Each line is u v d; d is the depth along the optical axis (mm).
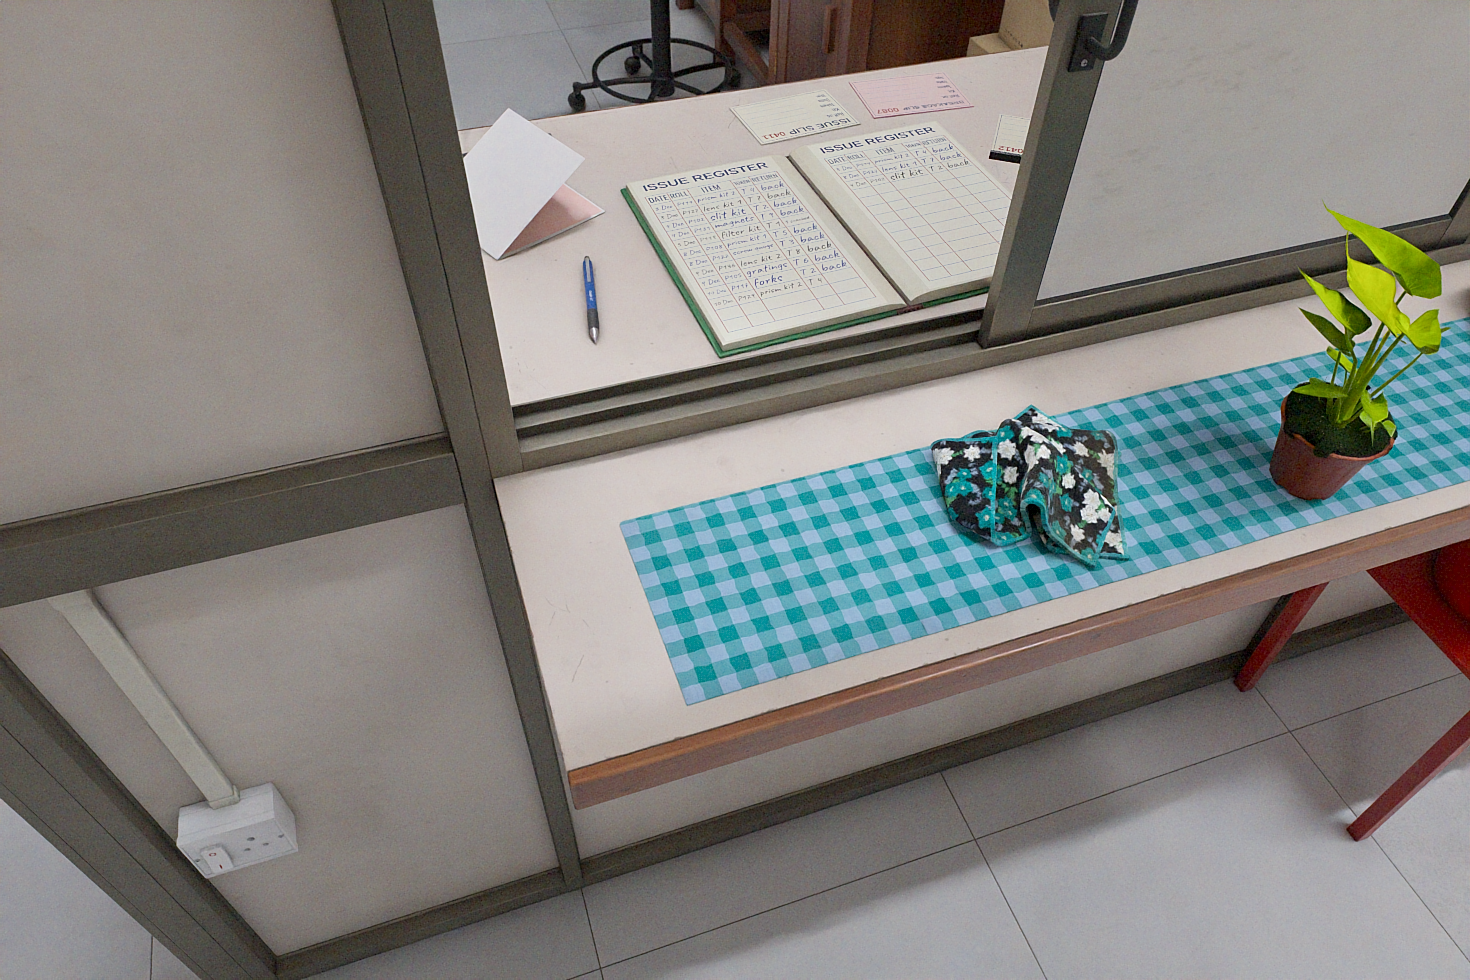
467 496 902
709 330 1036
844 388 964
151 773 1069
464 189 699
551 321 1046
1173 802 1673
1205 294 1057
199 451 808
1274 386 1002
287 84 638
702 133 1306
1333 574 883
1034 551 856
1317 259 1078
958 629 802
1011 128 1312
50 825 1034
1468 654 1385
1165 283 1024
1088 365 1018
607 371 997
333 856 1305
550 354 1012
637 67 3289
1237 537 871
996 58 1464
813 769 1593
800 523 871
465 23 3545
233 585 920
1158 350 1036
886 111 1351
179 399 770
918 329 1027
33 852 1579
